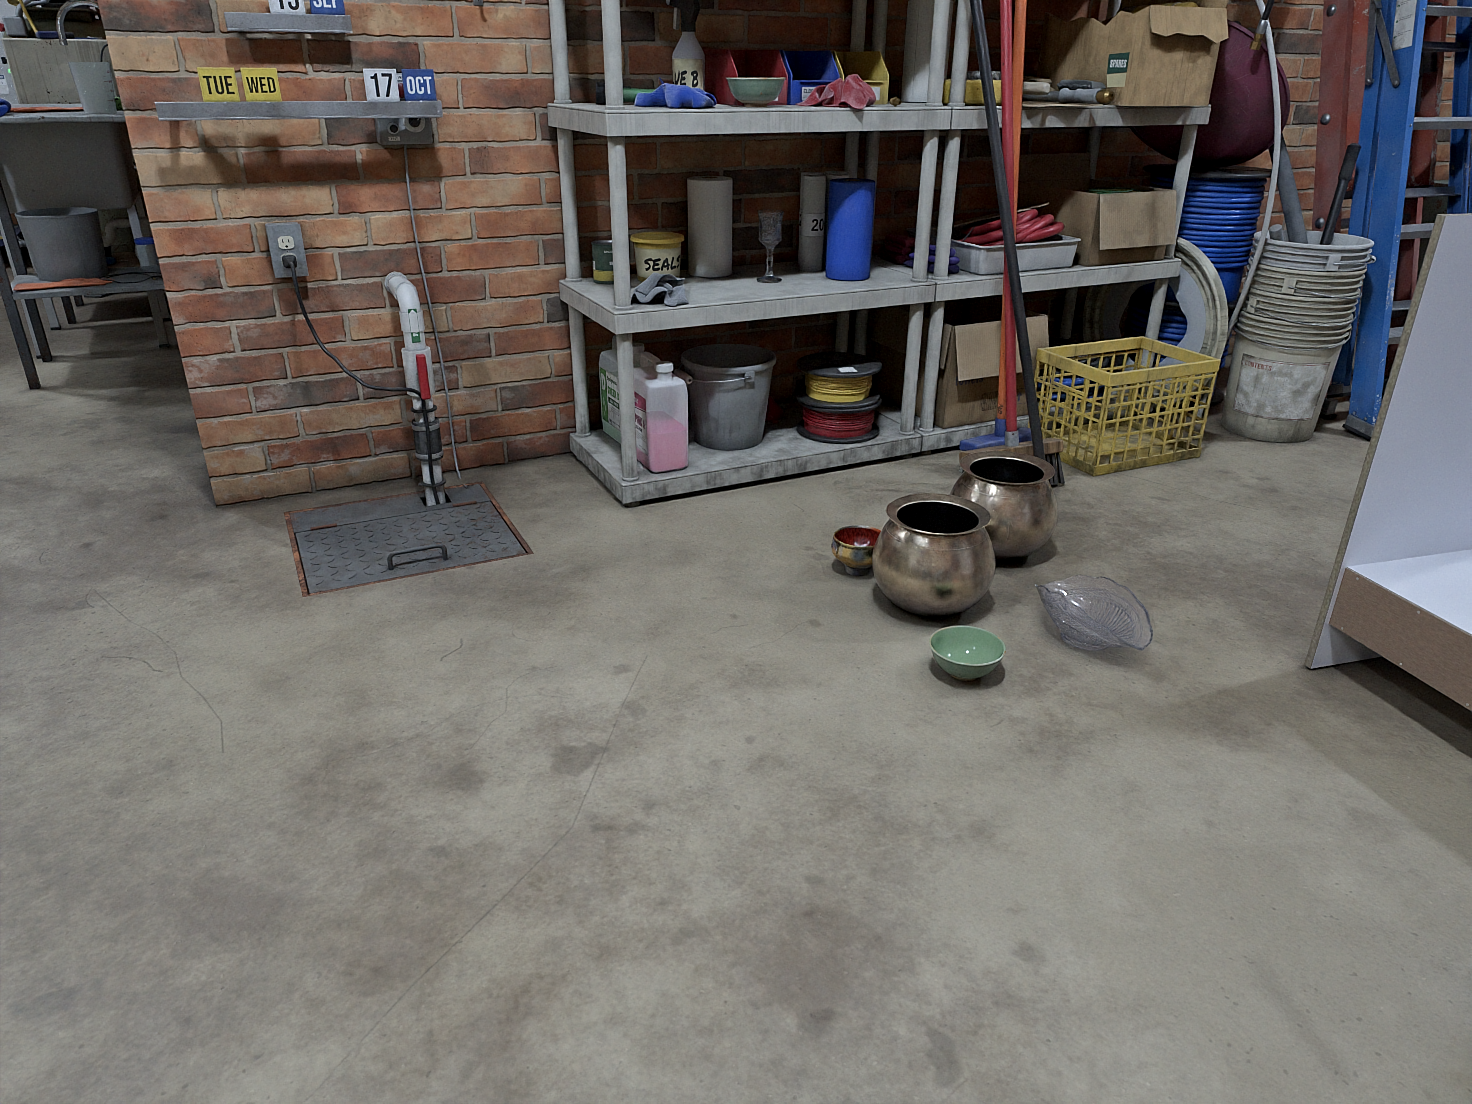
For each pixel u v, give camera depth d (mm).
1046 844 1478
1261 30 2747
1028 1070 1144
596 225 2706
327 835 1482
